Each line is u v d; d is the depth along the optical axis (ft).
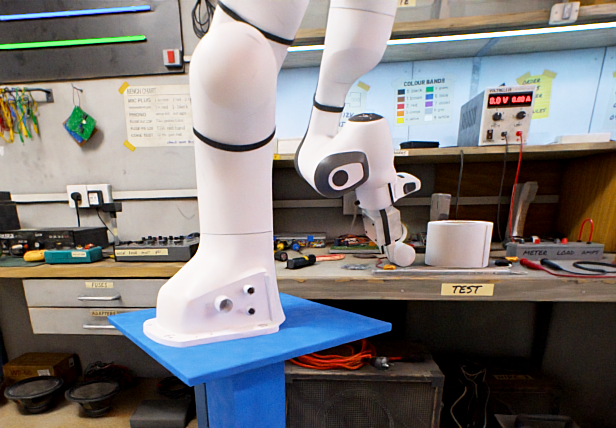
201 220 2.064
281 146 4.149
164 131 5.379
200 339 1.923
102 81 5.285
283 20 1.833
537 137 4.877
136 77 5.222
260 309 2.092
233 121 1.713
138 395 5.899
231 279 1.990
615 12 3.698
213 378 1.638
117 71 5.185
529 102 3.815
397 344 4.389
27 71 5.314
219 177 1.903
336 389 3.871
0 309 6.493
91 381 5.609
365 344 4.089
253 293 2.012
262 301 2.084
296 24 1.874
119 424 5.146
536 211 5.120
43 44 5.143
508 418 4.126
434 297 3.149
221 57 1.554
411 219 5.354
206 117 1.741
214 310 1.990
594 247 3.704
